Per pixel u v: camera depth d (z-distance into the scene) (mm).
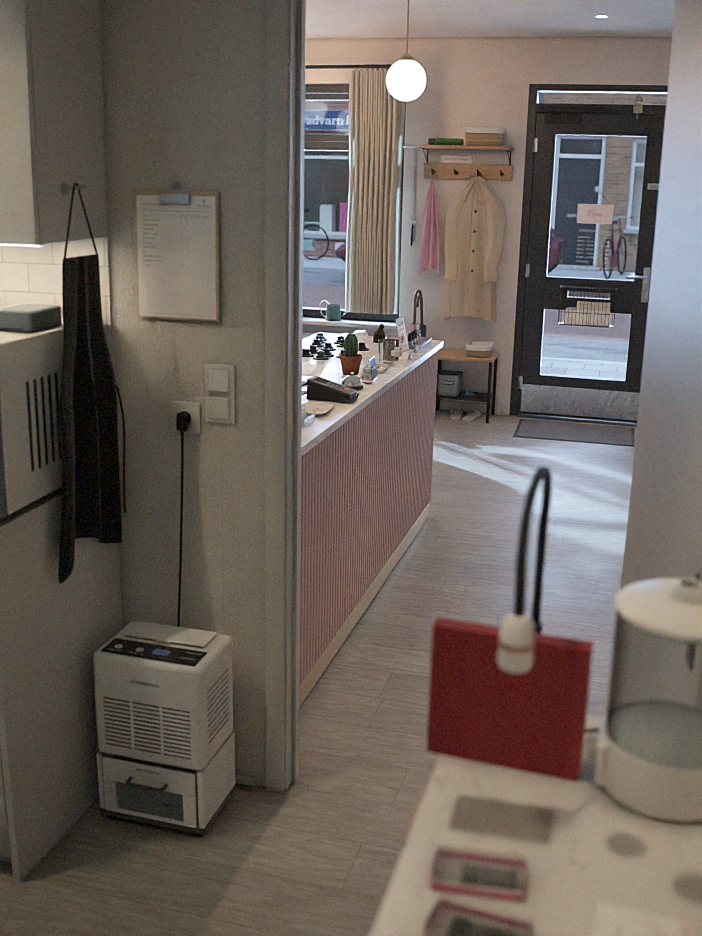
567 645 1308
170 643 2651
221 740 2700
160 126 2478
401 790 2890
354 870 2546
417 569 4532
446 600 4206
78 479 2530
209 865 2551
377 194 7143
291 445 2632
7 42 2176
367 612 4073
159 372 2648
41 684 2478
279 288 2489
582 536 4999
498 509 5379
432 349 4740
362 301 7360
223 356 2588
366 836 2682
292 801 2826
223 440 2649
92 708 2740
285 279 2485
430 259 7322
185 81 2432
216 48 2392
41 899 2407
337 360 4386
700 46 1802
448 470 6073
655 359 2133
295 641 2795
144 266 2569
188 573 2780
